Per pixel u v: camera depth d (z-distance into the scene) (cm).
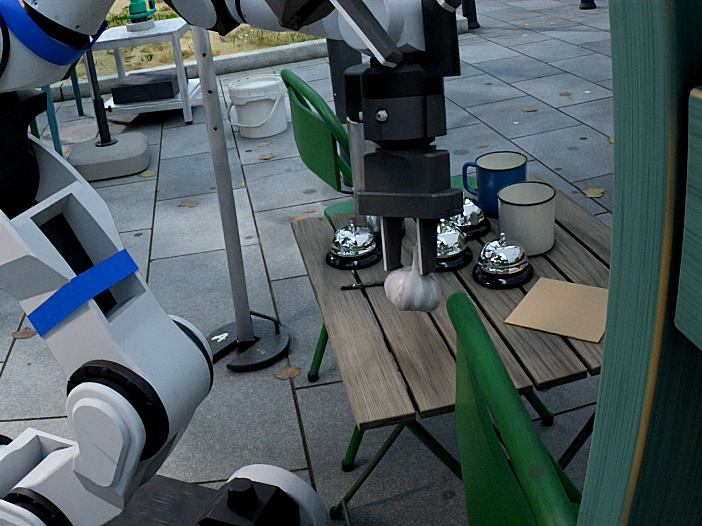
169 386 84.3
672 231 10.5
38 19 54.8
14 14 54.1
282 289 221.7
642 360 11.4
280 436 154.0
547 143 283.9
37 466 110.4
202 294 229.8
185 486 122.0
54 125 417.9
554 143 281.9
